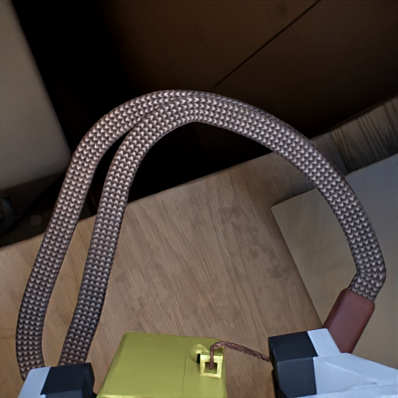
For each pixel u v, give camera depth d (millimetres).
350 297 181
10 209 768
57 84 1276
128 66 1172
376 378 138
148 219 373
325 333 165
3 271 335
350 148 426
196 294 375
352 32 722
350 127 421
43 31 1267
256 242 398
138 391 148
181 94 186
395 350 370
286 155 184
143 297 362
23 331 193
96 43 1250
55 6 1179
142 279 364
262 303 391
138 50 1125
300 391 156
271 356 166
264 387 380
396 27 672
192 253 379
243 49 888
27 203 878
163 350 177
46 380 161
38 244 345
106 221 189
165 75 1077
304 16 775
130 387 150
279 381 155
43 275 191
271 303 393
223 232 390
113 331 351
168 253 373
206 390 152
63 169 751
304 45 789
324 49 764
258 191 406
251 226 399
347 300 181
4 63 736
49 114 746
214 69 958
